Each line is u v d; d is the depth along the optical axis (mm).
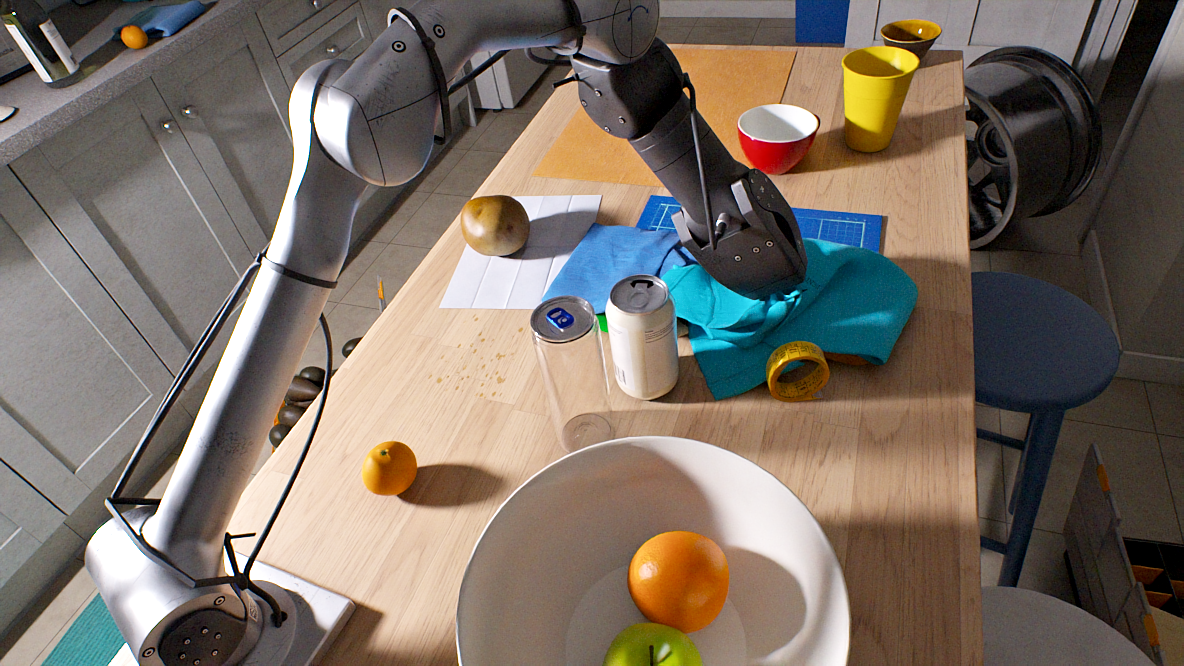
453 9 450
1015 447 1393
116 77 1585
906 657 518
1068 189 2031
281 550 645
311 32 2164
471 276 900
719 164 637
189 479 464
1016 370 1042
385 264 2501
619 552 591
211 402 461
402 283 2411
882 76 985
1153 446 1640
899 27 1161
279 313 451
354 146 420
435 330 836
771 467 647
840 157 997
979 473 1642
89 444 1701
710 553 524
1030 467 1116
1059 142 1901
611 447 575
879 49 967
